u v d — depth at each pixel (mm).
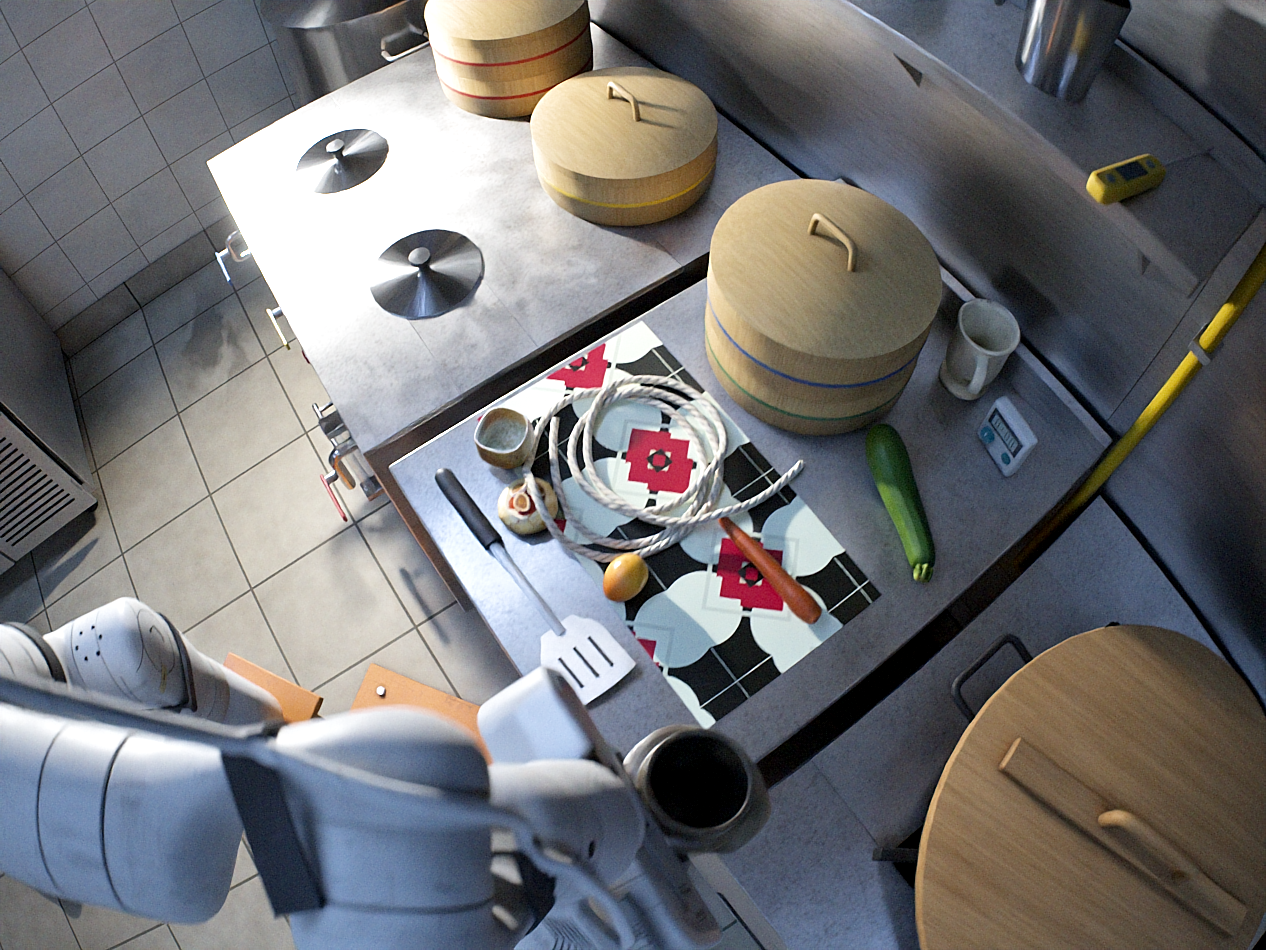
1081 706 762
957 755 758
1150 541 933
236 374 2140
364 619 1787
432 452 1048
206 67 1869
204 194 2178
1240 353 662
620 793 386
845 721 1602
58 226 1911
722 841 488
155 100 1843
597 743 477
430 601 1798
